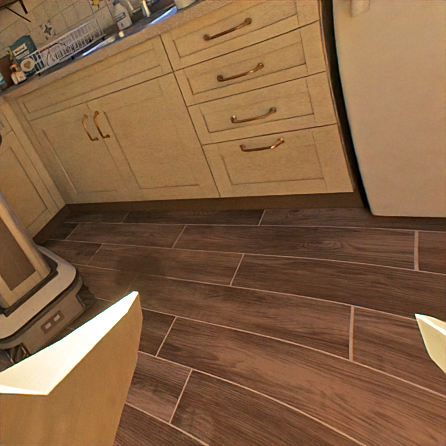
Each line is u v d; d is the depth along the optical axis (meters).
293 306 1.089
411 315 0.980
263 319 1.097
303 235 1.303
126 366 0.104
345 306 1.034
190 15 1.156
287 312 1.082
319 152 1.198
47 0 2.131
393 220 1.218
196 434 0.922
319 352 0.962
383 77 0.997
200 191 1.578
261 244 1.360
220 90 1.269
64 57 1.868
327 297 1.071
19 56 2.289
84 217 2.242
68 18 2.118
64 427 0.077
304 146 1.220
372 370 0.908
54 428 0.074
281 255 1.272
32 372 0.081
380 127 1.056
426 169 1.075
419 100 0.999
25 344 1.335
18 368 0.084
